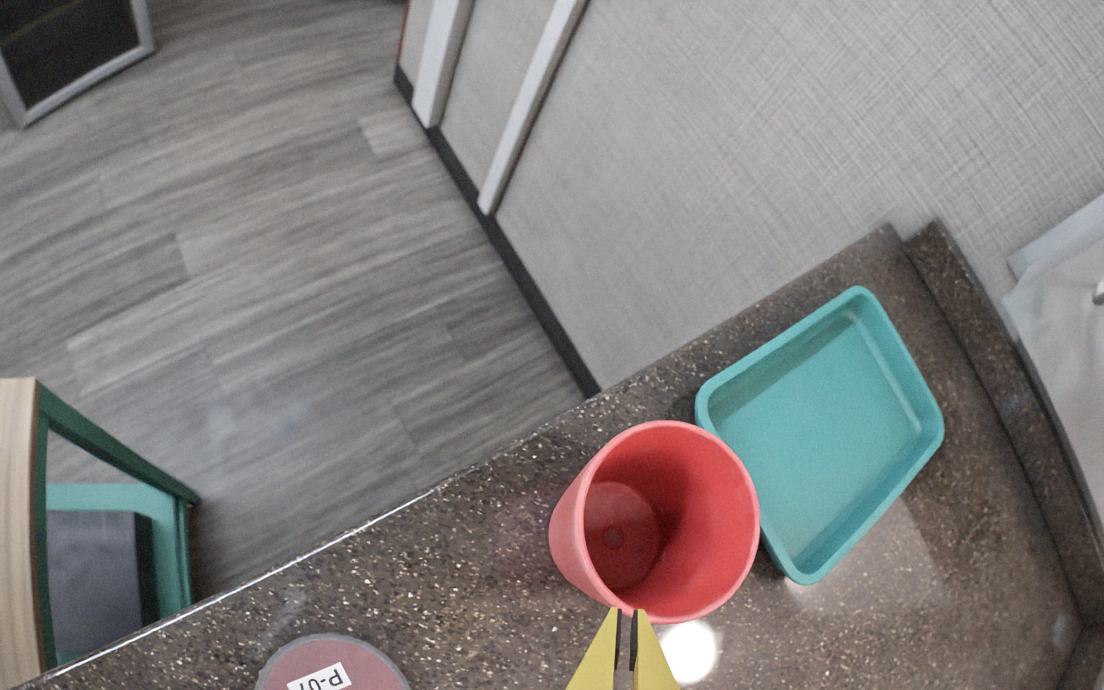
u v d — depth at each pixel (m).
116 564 0.751
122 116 1.303
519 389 1.375
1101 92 0.357
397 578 0.328
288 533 1.092
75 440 0.536
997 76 0.444
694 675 0.355
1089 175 0.400
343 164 1.461
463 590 0.337
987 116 0.472
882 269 0.578
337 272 1.345
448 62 1.273
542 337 1.445
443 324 1.379
